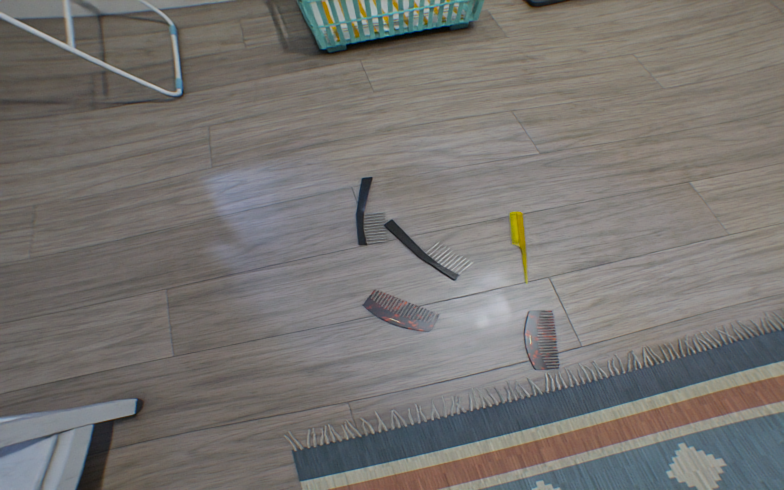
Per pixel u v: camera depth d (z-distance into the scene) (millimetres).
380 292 746
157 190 861
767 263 756
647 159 867
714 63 994
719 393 653
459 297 743
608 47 1030
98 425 656
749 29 1039
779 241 776
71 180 881
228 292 755
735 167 855
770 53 1000
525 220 806
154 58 1052
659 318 716
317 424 654
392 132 908
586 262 766
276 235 804
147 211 838
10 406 674
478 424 645
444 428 644
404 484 608
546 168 858
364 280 760
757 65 985
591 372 677
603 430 634
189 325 729
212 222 821
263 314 736
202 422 656
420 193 836
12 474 503
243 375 690
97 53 1062
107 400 673
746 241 777
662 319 715
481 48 1035
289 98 968
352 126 920
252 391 678
